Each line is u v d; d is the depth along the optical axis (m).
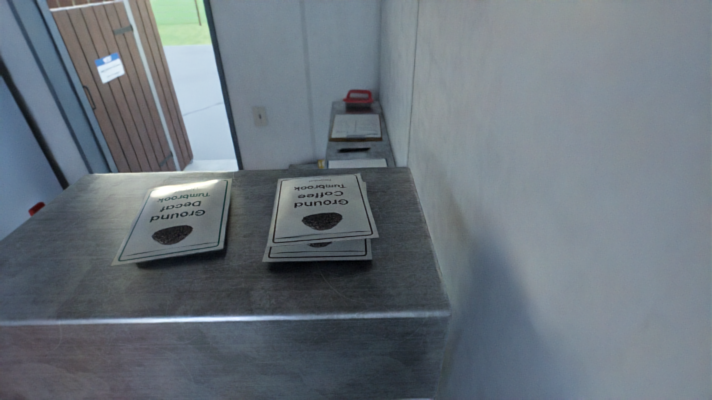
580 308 0.249
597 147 0.228
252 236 0.394
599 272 0.229
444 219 0.627
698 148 0.161
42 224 0.416
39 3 1.813
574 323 0.256
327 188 0.426
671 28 0.173
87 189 0.483
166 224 0.390
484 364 0.441
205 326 0.308
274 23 1.777
